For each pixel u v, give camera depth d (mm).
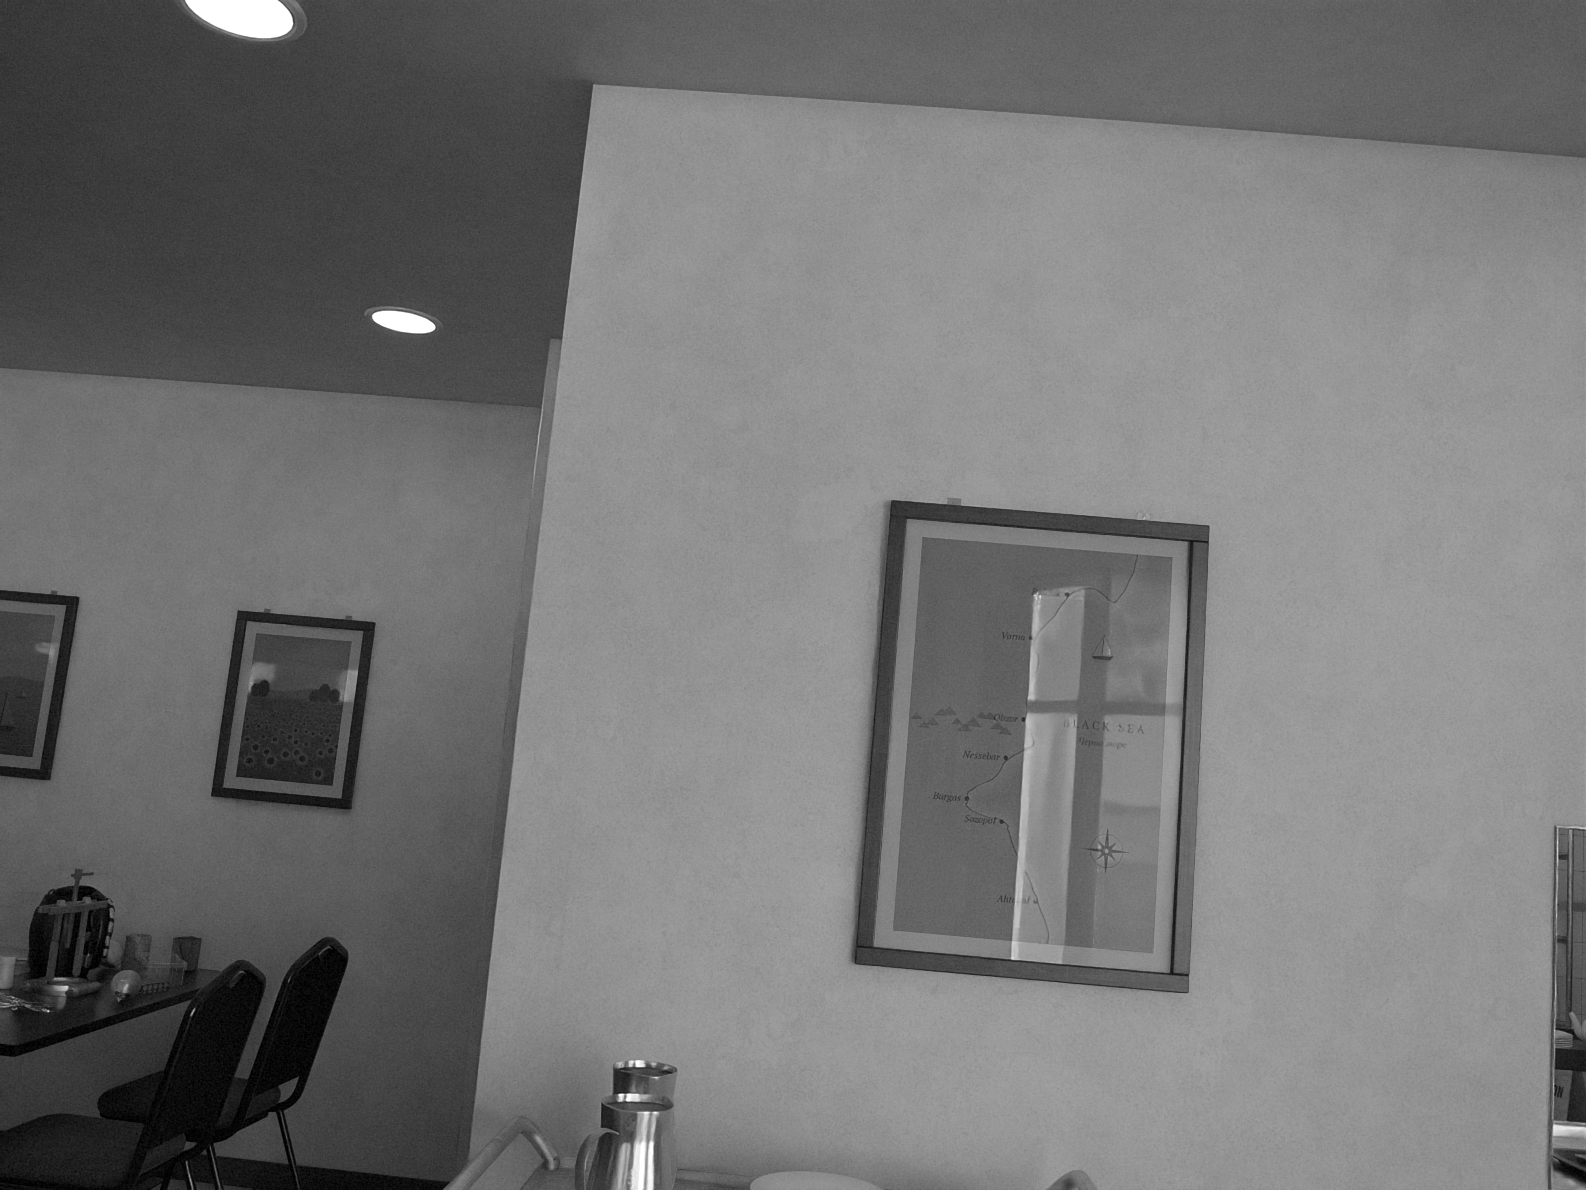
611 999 2230
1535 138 2358
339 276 3608
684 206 2435
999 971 2200
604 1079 2211
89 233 3437
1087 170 2426
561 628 2325
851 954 2231
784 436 2366
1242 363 2365
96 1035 4485
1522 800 2240
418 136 2745
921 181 2431
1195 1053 2193
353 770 4576
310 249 3427
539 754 2294
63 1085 4463
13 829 4597
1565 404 2339
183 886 4553
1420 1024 2190
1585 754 2248
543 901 2257
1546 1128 2160
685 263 2419
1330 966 2208
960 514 2315
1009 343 2381
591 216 2437
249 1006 3443
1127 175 2423
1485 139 2379
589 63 2403
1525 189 2400
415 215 3154
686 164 2447
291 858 4558
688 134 2456
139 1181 3263
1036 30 2177
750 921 2243
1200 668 2265
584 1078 2212
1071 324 2383
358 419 4784
